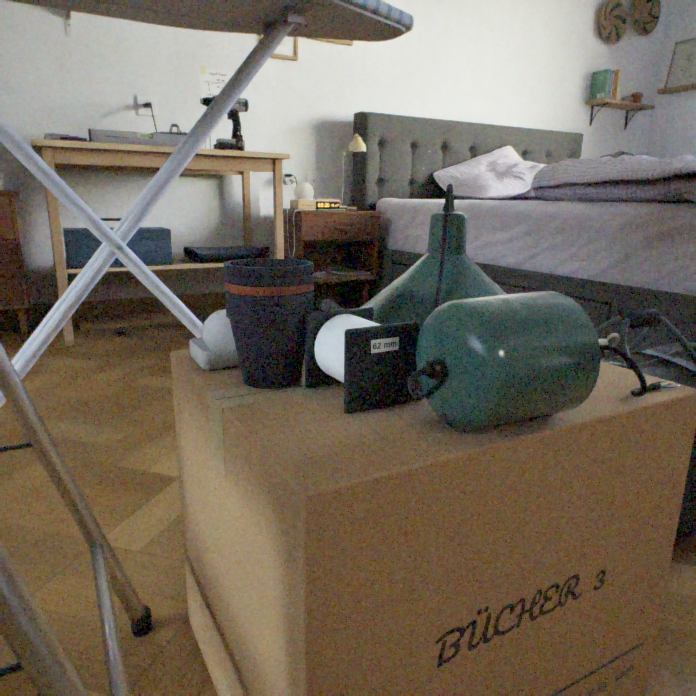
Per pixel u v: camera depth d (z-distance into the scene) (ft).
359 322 1.723
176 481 3.908
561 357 1.444
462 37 11.294
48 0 2.794
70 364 6.568
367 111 10.688
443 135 10.880
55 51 7.979
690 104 13.583
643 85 14.064
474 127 11.180
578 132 13.391
